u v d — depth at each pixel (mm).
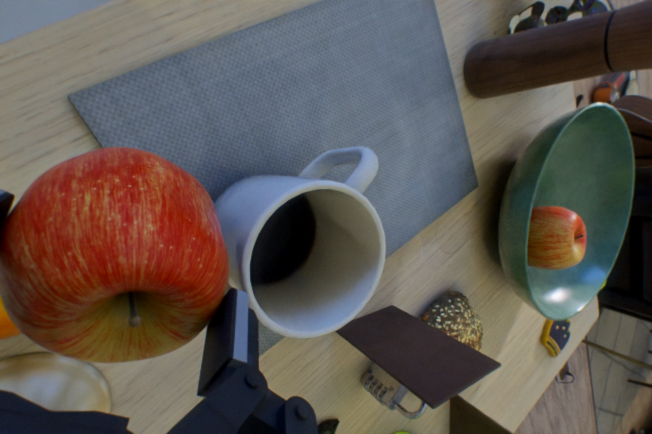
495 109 377
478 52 325
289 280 245
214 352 122
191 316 123
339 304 200
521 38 293
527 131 416
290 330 171
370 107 285
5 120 176
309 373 310
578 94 1852
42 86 181
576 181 460
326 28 252
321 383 320
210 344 129
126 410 234
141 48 201
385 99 291
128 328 121
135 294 123
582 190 466
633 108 1564
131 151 125
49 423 68
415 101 308
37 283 93
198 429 79
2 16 361
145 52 202
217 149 228
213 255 121
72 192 102
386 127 297
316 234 253
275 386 294
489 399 488
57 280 93
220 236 131
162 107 207
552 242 368
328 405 330
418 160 323
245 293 141
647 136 1555
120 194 105
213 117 223
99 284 96
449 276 388
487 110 370
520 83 306
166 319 123
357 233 207
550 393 2388
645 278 1856
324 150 270
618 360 3023
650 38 221
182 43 211
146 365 236
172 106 210
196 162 223
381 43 279
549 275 458
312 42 248
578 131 414
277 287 238
